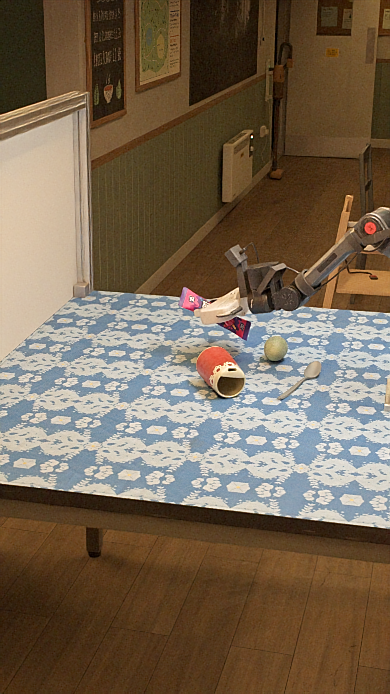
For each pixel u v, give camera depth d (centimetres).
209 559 336.2
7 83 424.8
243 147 799.1
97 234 508.5
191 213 697.3
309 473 199.4
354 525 181.2
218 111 750.2
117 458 204.3
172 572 328.6
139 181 570.7
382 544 182.4
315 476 198.2
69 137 289.3
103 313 290.2
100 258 516.3
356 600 315.4
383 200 871.3
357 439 214.2
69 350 261.7
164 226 631.5
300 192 898.1
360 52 1026.7
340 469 201.1
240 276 246.9
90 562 333.5
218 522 186.7
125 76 523.9
